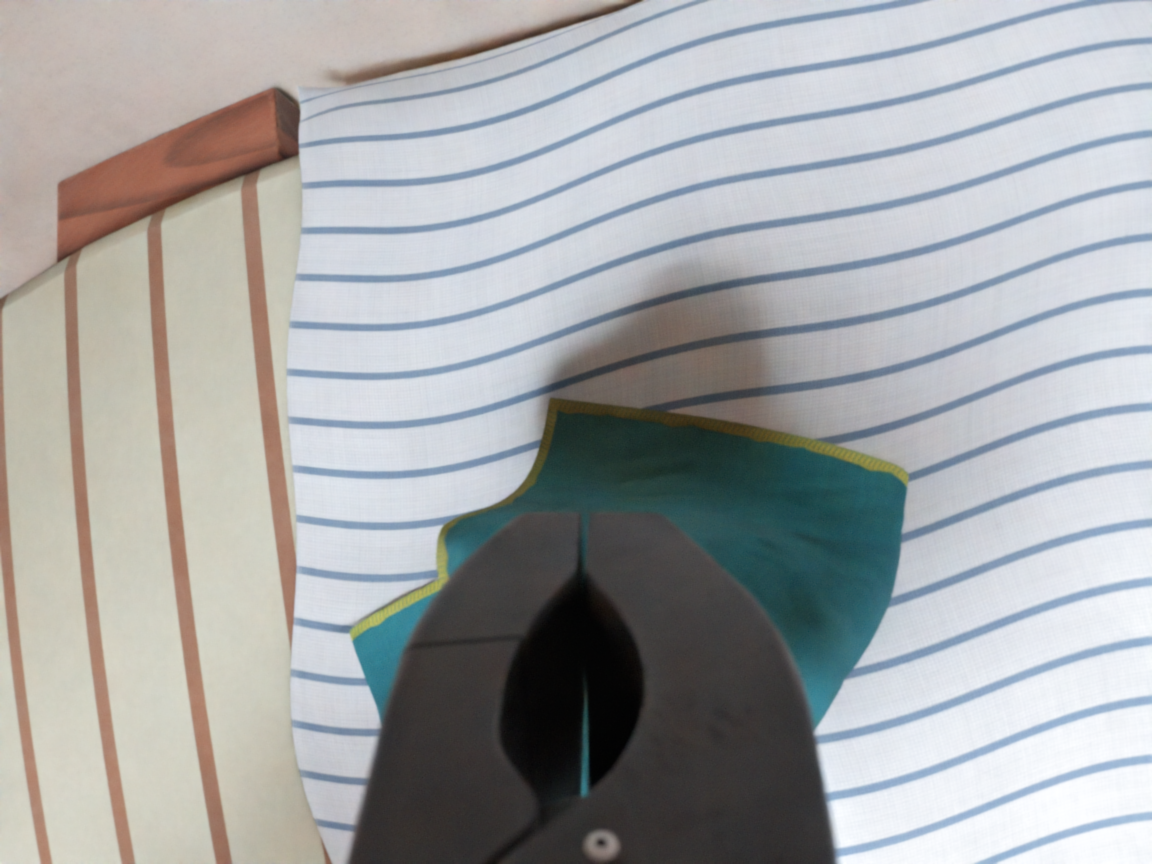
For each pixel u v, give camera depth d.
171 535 0.343
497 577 0.158
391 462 0.320
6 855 0.350
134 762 0.336
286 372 0.338
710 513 0.262
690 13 0.309
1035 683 0.253
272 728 0.320
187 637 0.335
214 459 0.342
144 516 0.348
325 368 0.332
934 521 0.268
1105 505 0.254
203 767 0.327
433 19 0.382
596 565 0.162
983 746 0.255
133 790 0.334
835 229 0.288
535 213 0.317
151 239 0.366
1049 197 0.269
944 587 0.264
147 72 0.372
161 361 0.356
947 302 0.275
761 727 0.123
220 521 0.338
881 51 0.289
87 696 0.346
